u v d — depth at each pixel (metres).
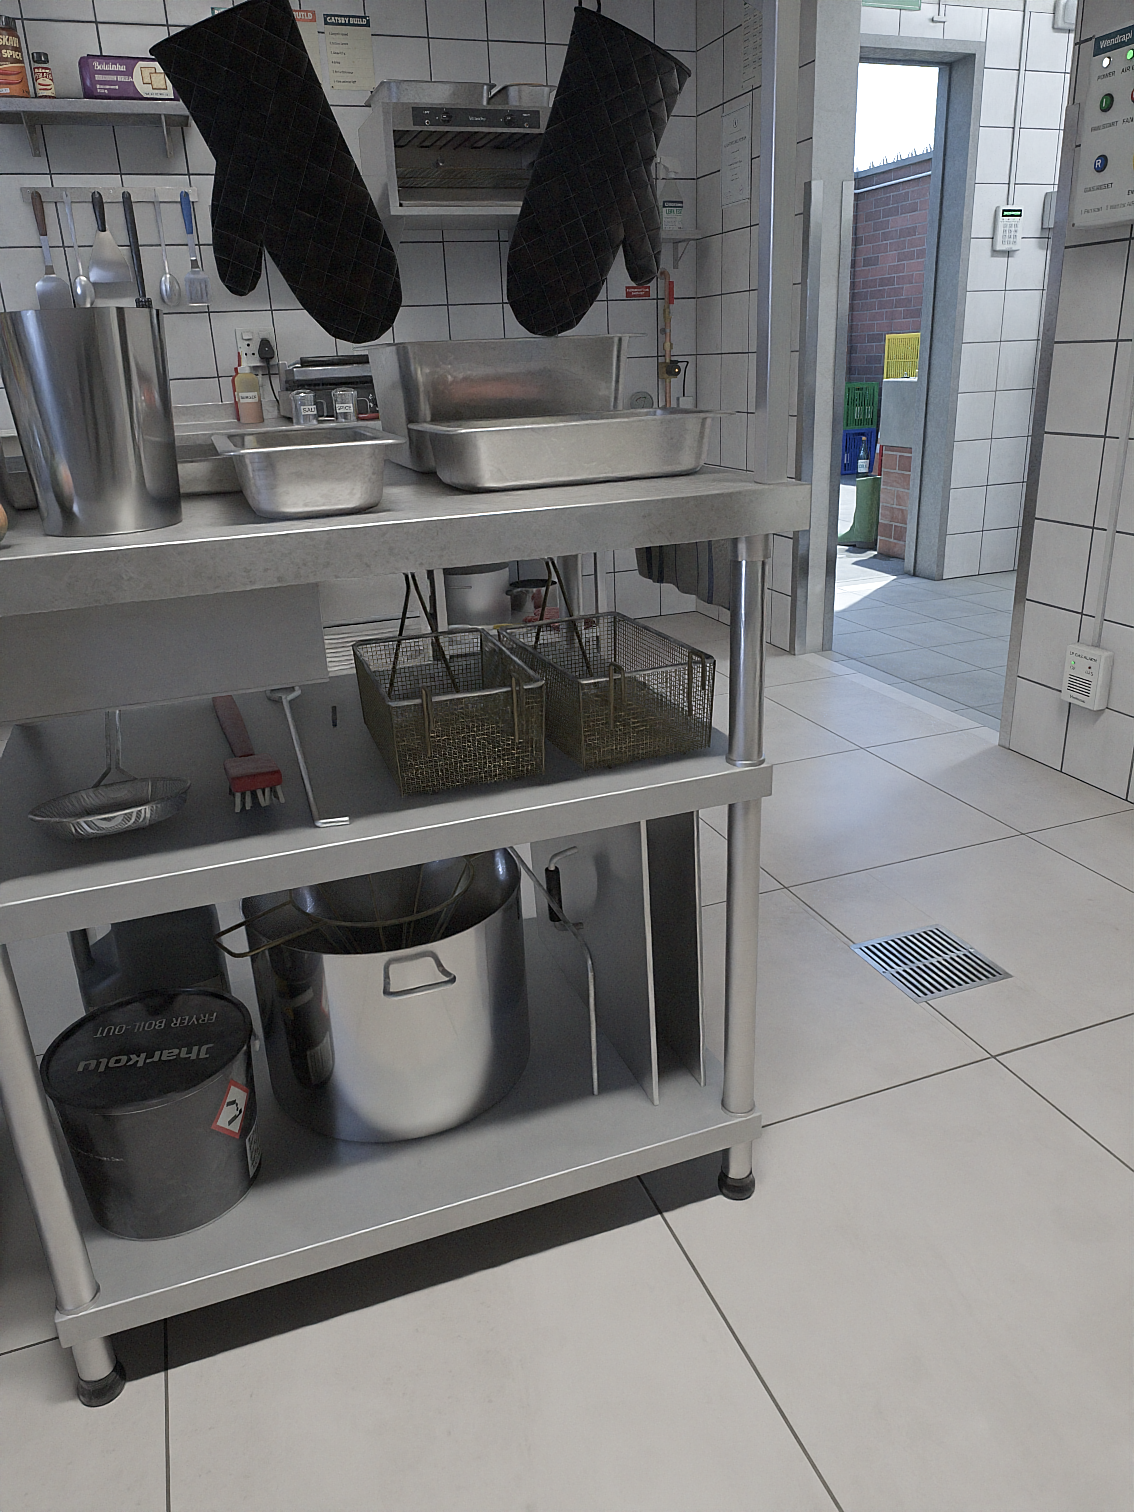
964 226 4.283
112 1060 1.166
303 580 0.899
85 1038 1.207
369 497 0.960
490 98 3.367
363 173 3.444
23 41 3.064
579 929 1.508
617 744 1.233
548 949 1.697
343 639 3.313
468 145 3.529
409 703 1.063
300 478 0.929
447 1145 1.290
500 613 3.701
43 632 0.933
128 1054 1.175
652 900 1.413
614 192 1.185
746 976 1.245
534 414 1.287
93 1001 1.363
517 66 3.535
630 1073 1.405
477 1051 1.305
